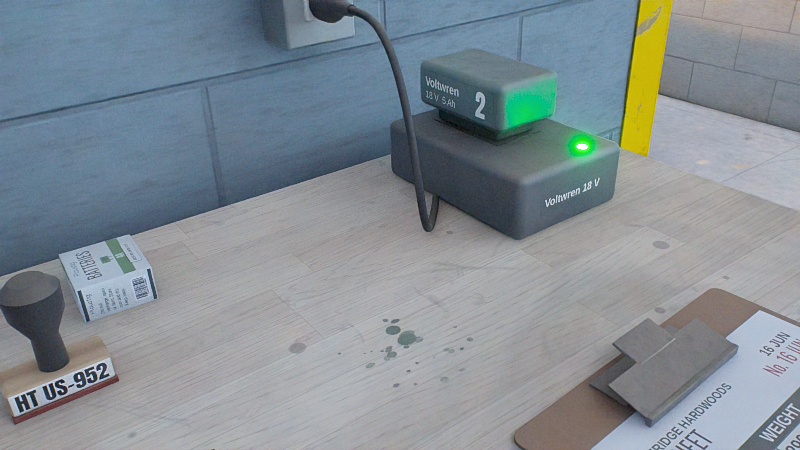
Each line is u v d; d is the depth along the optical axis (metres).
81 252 0.550
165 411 0.436
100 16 0.571
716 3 3.240
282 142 0.717
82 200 0.619
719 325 0.489
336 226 0.637
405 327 0.502
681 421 0.411
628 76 1.024
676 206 0.650
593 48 0.953
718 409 0.419
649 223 0.624
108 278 0.516
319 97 0.723
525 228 0.595
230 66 0.653
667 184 0.691
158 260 0.594
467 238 0.611
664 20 1.017
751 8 3.121
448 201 0.661
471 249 0.594
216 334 0.502
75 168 0.605
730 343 0.461
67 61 0.569
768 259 0.567
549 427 0.410
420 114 0.714
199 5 0.615
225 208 0.675
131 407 0.440
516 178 0.577
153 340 0.499
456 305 0.524
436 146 0.650
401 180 0.718
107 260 0.538
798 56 3.025
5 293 0.408
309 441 0.410
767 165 2.834
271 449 0.406
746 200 0.656
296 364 0.471
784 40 3.051
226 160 0.687
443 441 0.407
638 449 0.394
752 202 0.653
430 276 0.560
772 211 0.636
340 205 0.673
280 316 0.519
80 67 0.577
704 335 0.463
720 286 0.536
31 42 0.549
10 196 0.583
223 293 0.548
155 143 0.638
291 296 0.541
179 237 0.628
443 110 0.672
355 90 0.746
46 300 0.412
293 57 0.688
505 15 0.834
